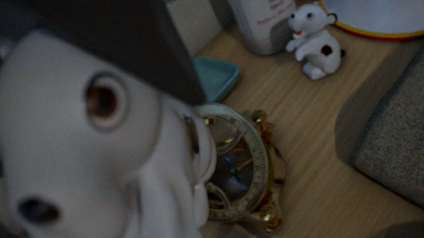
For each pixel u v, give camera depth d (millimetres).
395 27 345
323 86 348
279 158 293
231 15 503
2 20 312
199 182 108
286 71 386
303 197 272
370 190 249
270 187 276
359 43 370
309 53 329
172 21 58
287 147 314
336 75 351
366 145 245
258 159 234
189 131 88
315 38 325
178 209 70
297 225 256
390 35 347
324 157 290
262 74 399
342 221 242
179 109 88
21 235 368
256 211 266
